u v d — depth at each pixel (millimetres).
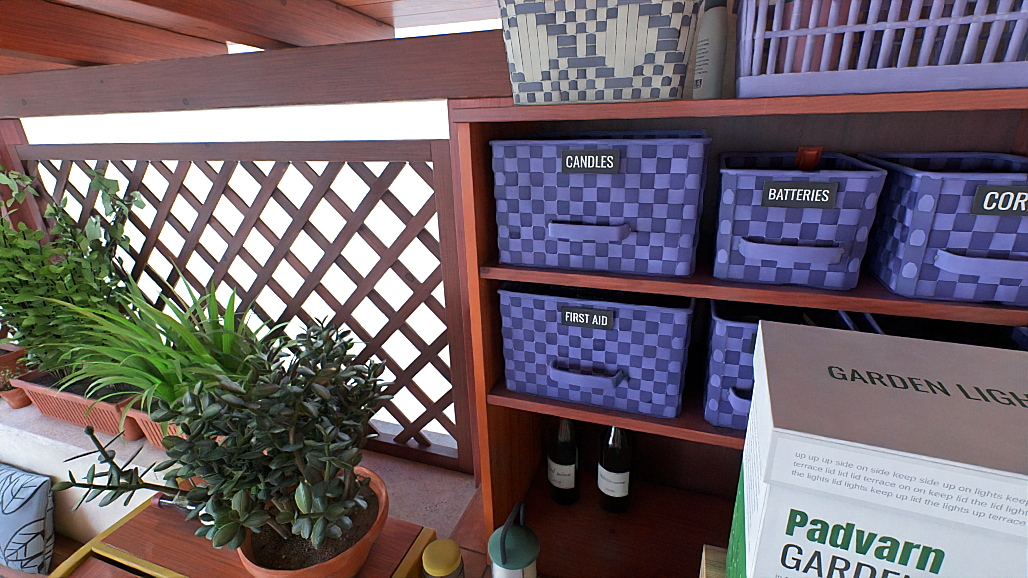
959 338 721
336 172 1106
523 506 764
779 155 753
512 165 653
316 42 1079
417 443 1327
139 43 1307
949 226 511
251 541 857
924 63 481
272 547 845
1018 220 490
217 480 715
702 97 733
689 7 537
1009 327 613
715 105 528
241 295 1364
